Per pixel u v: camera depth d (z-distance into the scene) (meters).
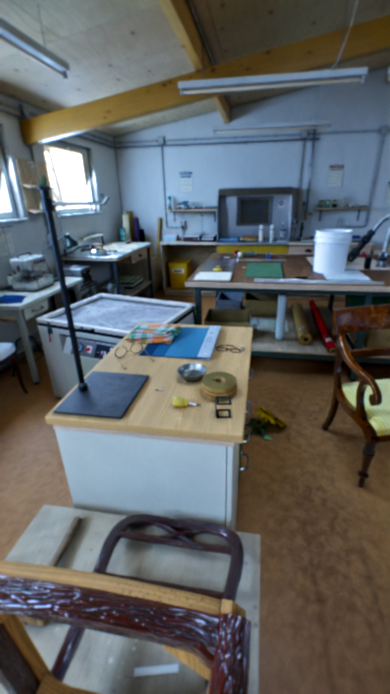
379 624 1.307
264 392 2.849
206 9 2.389
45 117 3.262
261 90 4.438
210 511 1.147
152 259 5.547
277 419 2.361
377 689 1.138
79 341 2.532
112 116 3.162
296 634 1.280
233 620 0.433
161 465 1.096
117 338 2.292
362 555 1.554
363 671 1.181
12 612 0.457
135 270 5.556
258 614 0.866
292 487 1.919
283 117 4.870
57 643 0.818
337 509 1.781
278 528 1.685
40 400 2.791
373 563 1.520
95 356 2.458
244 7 2.456
